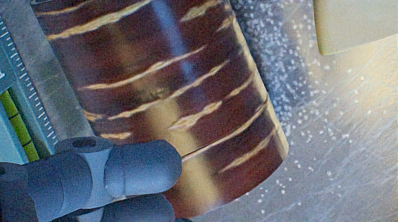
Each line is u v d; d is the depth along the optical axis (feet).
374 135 1.274
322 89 1.264
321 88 1.263
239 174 1.105
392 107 1.247
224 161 1.093
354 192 1.326
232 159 1.097
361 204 1.332
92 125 1.126
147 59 1.035
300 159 1.326
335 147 1.300
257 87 1.144
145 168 0.691
